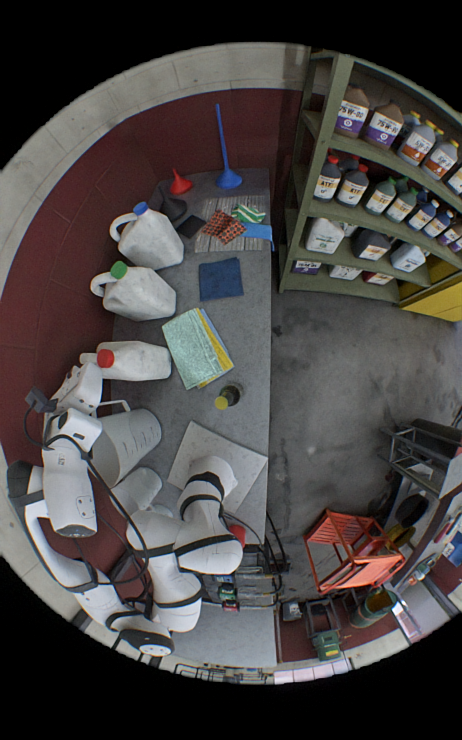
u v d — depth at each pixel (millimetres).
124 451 598
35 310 247
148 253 501
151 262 557
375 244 787
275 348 1514
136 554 193
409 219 550
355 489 1464
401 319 1523
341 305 1527
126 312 492
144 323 616
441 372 1503
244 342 612
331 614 979
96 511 176
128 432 601
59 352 359
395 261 919
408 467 1273
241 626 378
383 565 724
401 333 1518
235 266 612
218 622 397
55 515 83
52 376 330
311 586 1390
